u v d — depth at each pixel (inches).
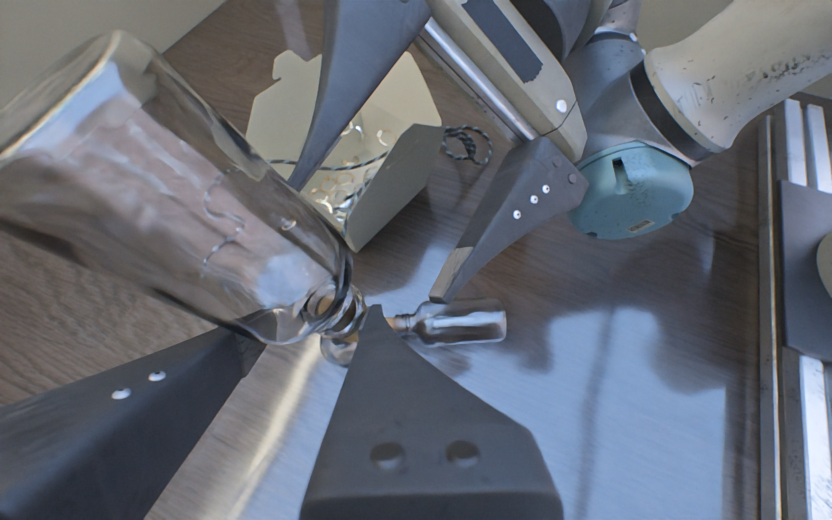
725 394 12.36
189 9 21.07
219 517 10.67
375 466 2.01
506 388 12.39
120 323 13.33
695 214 15.77
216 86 19.32
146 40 19.52
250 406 12.06
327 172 16.20
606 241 15.11
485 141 17.65
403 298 13.87
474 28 5.48
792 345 11.30
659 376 12.62
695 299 13.95
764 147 17.05
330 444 2.20
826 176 14.75
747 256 14.83
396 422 2.34
